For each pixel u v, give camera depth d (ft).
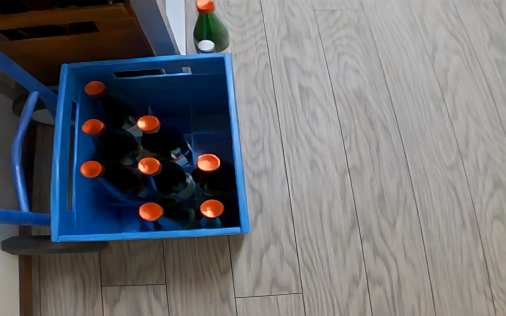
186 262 2.678
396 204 2.842
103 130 1.953
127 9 1.818
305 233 2.763
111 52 2.253
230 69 1.956
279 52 3.244
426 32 3.360
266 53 3.238
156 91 2.425
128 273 2.641
